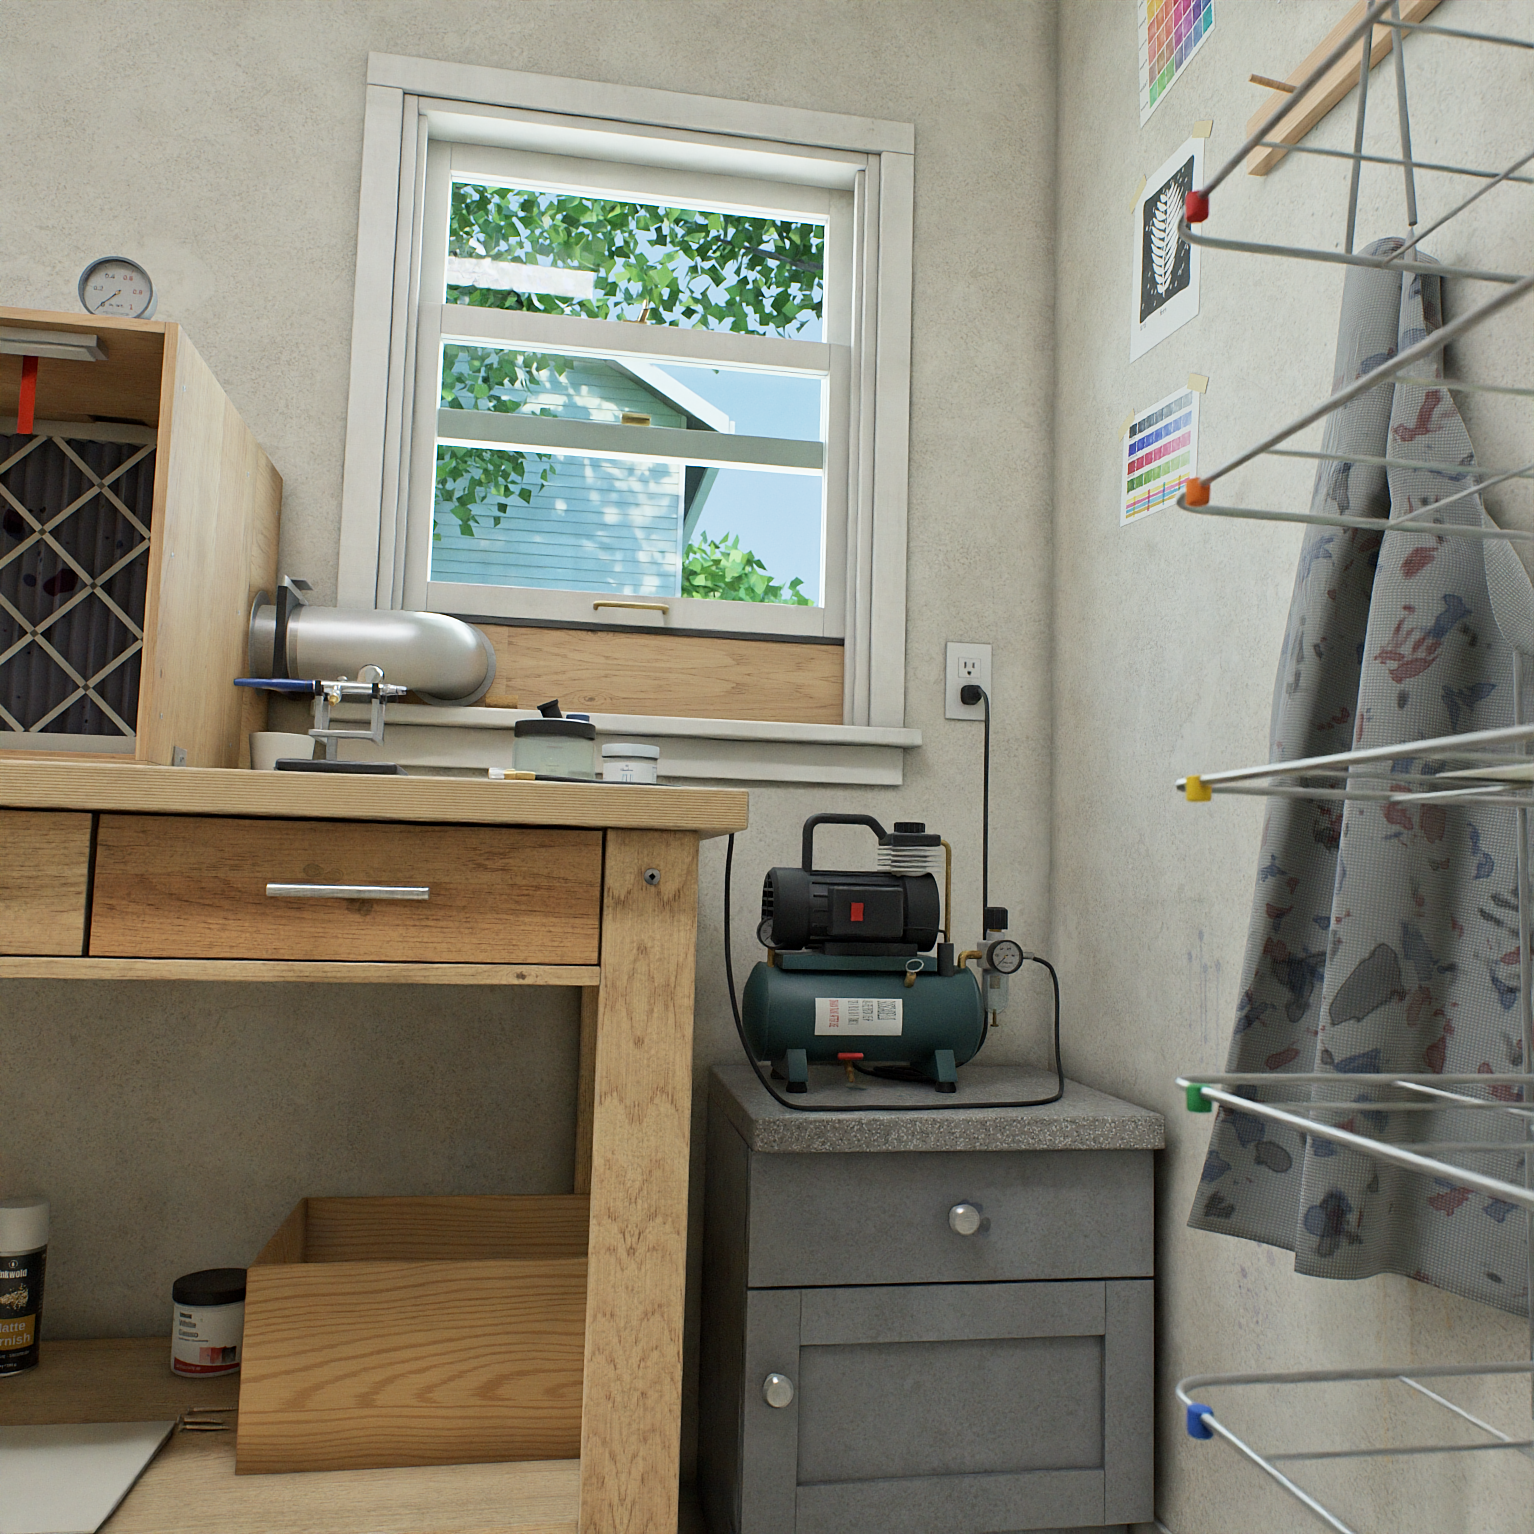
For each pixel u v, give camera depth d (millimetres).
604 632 1828
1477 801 552
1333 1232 943
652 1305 1165
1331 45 1222
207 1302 1482
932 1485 1400
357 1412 1266
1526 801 556
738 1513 1381
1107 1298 1451
